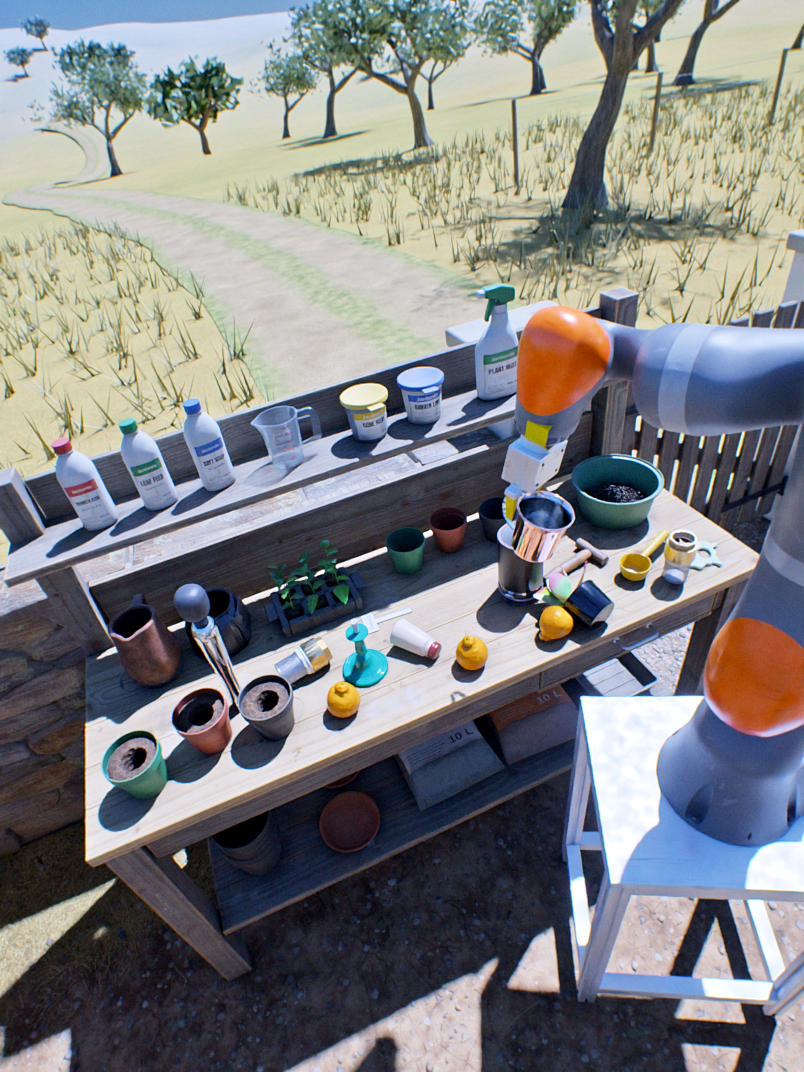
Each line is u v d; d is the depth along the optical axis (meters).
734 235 5.989
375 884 1.791
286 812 1.704
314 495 1.755
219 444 1.254
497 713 1.756
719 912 1.611
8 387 5.334
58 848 2.010
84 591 1.408
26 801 1.921
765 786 0.957
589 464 1.655
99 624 1.449
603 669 1.925
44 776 1.895
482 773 1.662
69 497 1.195
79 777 1.960
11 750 1.781
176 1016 1.598
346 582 1.503
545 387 0.857
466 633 1.375
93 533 1.248
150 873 1.220
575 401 0.870
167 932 1.763
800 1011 1.428
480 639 1.356
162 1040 1.560
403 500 1.656
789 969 1.287
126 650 1.281
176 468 1.355
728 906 1.619
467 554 1.581
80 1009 1.638
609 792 1.128
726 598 1.490
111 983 1.678
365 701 1.270
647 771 1.149
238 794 1.144
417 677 1.299
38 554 1.218
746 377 0.675
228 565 1.557
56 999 1.663
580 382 0.842
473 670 1.293
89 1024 1.608
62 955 1.750
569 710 1.750
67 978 1.701
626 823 1.080
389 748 1.308
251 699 1.208
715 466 2.391
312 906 1.768
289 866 1.587
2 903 1.891
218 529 1.684
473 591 1.475
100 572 1.582
